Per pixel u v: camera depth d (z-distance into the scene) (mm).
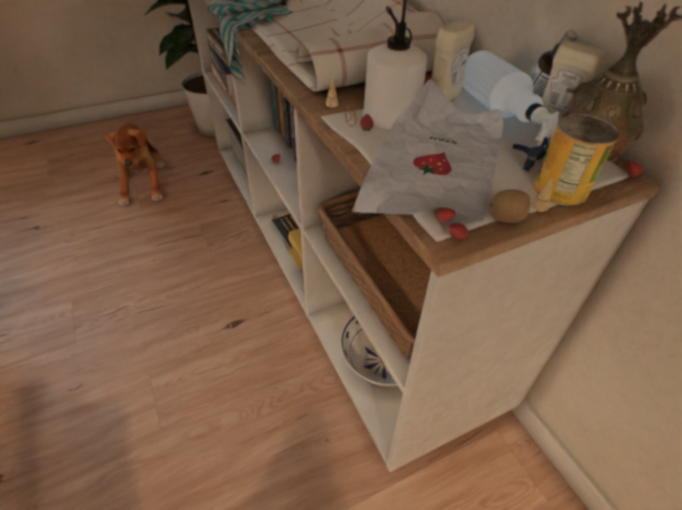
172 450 1166
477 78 814
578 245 719
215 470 1133
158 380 1304
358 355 1255
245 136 1440
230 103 1592
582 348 966
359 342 1277
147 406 1248
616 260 827
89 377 1306
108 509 1068
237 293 1537
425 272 1009
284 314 1478
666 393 817
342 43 851
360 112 836
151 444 1176
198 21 1644
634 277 804
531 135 790
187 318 1459
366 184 681
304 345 1396
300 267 1369
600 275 847
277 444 1182
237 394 1278
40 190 1910
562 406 1080
